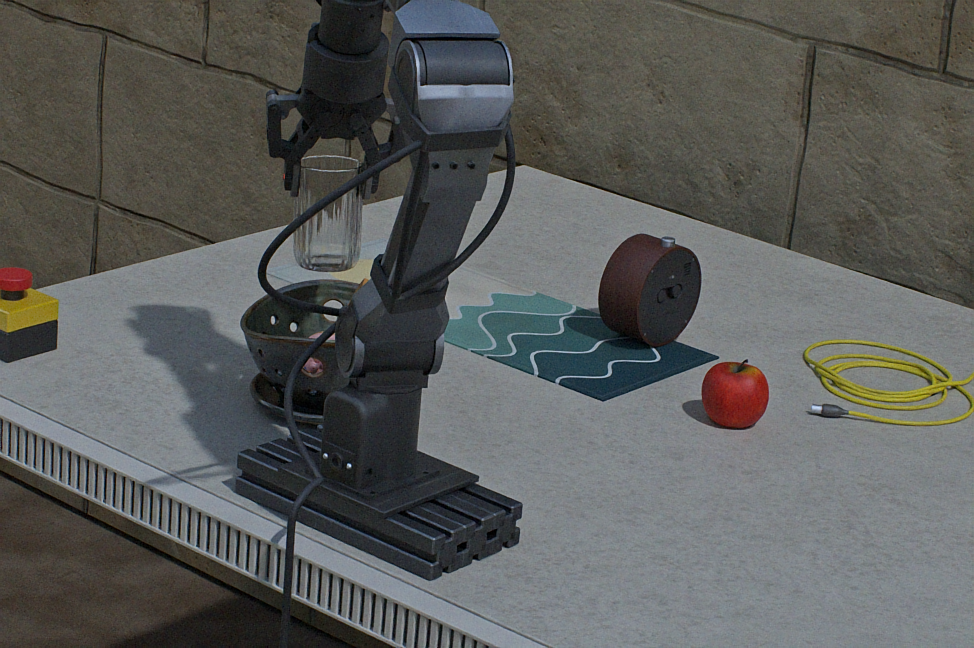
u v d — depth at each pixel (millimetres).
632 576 2247
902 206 3181
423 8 2093
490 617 2149
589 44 3451
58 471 2432
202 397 2549
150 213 4102
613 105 3446
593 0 3431
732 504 2415
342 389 2242
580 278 2998
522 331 2804
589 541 2309
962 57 3080
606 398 2638
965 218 3125
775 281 3052
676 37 3354
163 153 4052
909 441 2606
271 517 2297
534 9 3500
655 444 2539
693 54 3342
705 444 2550
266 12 3838
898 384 2759
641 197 3447
